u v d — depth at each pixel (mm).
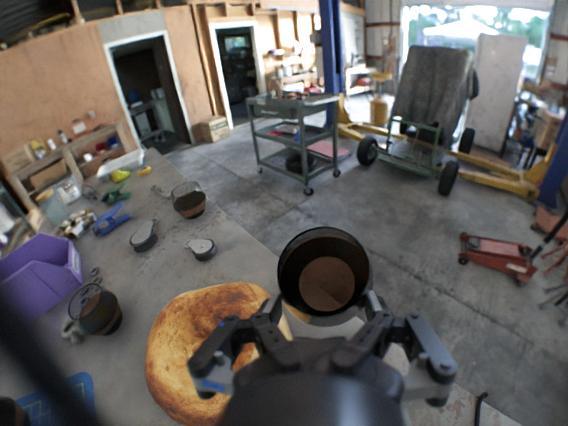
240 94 6900
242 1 3089
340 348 94
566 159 1180
